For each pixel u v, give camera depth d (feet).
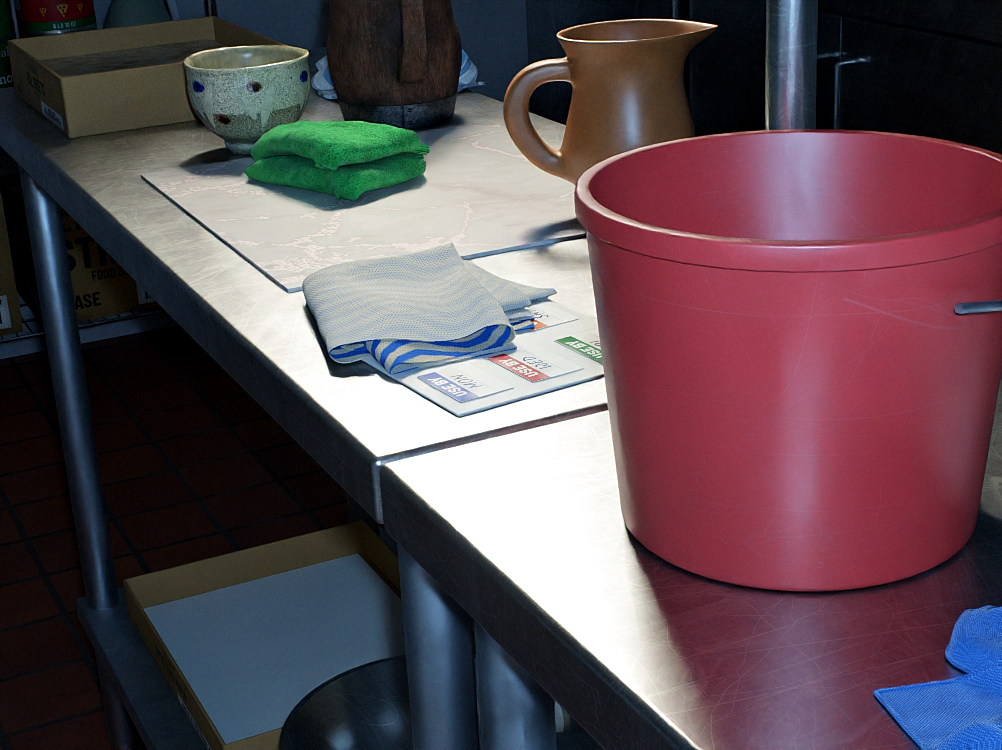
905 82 9.281
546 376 3.124
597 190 2.463
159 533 9.362
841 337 2.137
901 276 2.111
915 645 2.173
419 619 3.119
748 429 2.222
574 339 3.307
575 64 4.007
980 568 2.360
